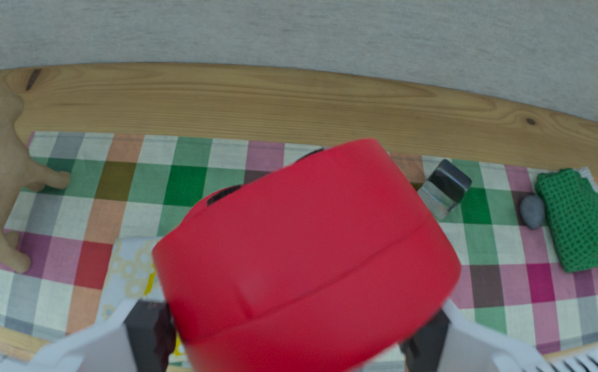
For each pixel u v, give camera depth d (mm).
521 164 527
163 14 473
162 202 439
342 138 511
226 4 463
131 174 452
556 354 383
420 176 493
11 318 341
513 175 513
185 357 354
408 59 543
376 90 563
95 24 477
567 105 592
